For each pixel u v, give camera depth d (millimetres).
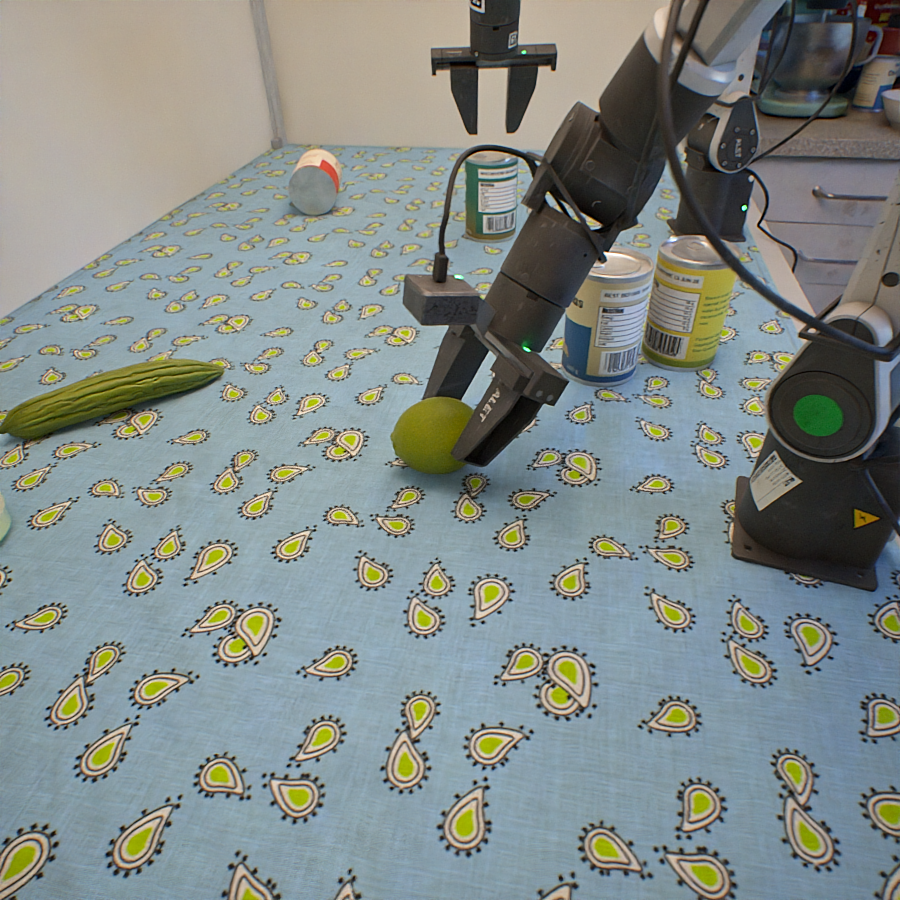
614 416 587
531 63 775
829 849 307
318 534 478
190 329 739
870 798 324
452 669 387
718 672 382
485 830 317
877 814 319
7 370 676
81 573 454
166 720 366
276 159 1316
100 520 495
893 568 440
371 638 406
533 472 528
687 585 433
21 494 521
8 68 747
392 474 530
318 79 1321
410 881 300
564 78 1240
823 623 407
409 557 458
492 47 744
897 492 395
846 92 1747
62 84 824
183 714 368
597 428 573
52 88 810
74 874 306
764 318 728
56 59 812
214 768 344
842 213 1476
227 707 371
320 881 301
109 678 388
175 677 387
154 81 996
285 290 817
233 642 406
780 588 429
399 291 807
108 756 350
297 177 999
